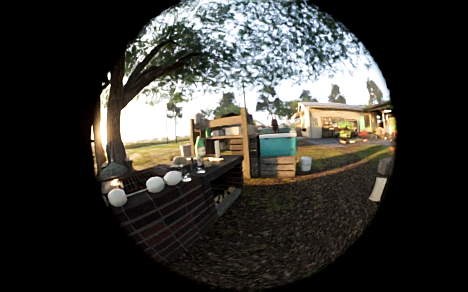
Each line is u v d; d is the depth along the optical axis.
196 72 5.062
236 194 1.276
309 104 8.546
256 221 0.805
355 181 0.839
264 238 0.568
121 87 0.881
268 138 1.883
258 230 0.677
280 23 2.988
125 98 1.238
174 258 0.221
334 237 0.287
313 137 8.480
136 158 3.666
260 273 0.211
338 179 1.144
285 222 0.717
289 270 0.184
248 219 0.846
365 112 5.487
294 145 1.735
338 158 2.080
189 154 2.665
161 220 0.333
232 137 2.051
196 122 2.395
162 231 0.295
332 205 0.687
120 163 0.866
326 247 0.242
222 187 1.288
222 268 0.257
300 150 3.978
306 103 9.412
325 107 7.485
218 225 0.753
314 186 1.224
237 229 0.707
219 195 1.115
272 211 0.929
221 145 6.215
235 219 0.853
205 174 0.780
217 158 1.263
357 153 1.918
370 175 0.684
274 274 0.182
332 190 0.952
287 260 0.282
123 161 0.957
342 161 1.791
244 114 1.844
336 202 0.696
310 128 8.520
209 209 0.770
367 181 0.630
